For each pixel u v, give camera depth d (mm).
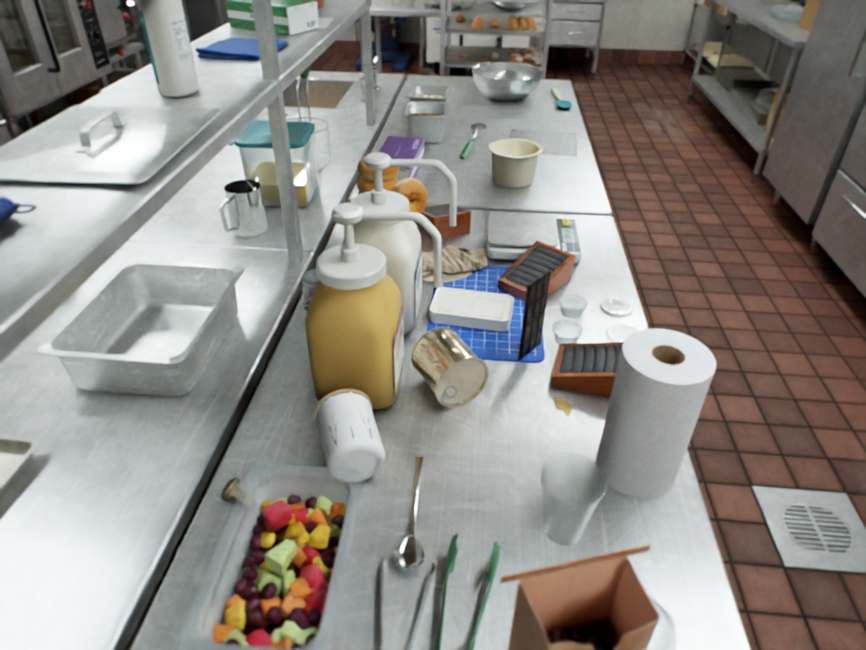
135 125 992
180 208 1757
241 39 1500
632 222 3723
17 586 824
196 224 1678
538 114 2481
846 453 2238
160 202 830
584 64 6864
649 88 6098
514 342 1260
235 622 719
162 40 1086
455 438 1048
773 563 1875
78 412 1090
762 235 3602
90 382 1114
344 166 2021
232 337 1271
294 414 1091
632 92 5979
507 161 1838
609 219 1724
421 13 4379
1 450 1010
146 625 783
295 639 701
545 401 1124
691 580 840
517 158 1815
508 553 871
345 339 1000
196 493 969
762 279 3209
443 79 2895
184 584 828
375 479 975
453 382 1075
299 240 1482
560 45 6193
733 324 2879
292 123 1786
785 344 2759
